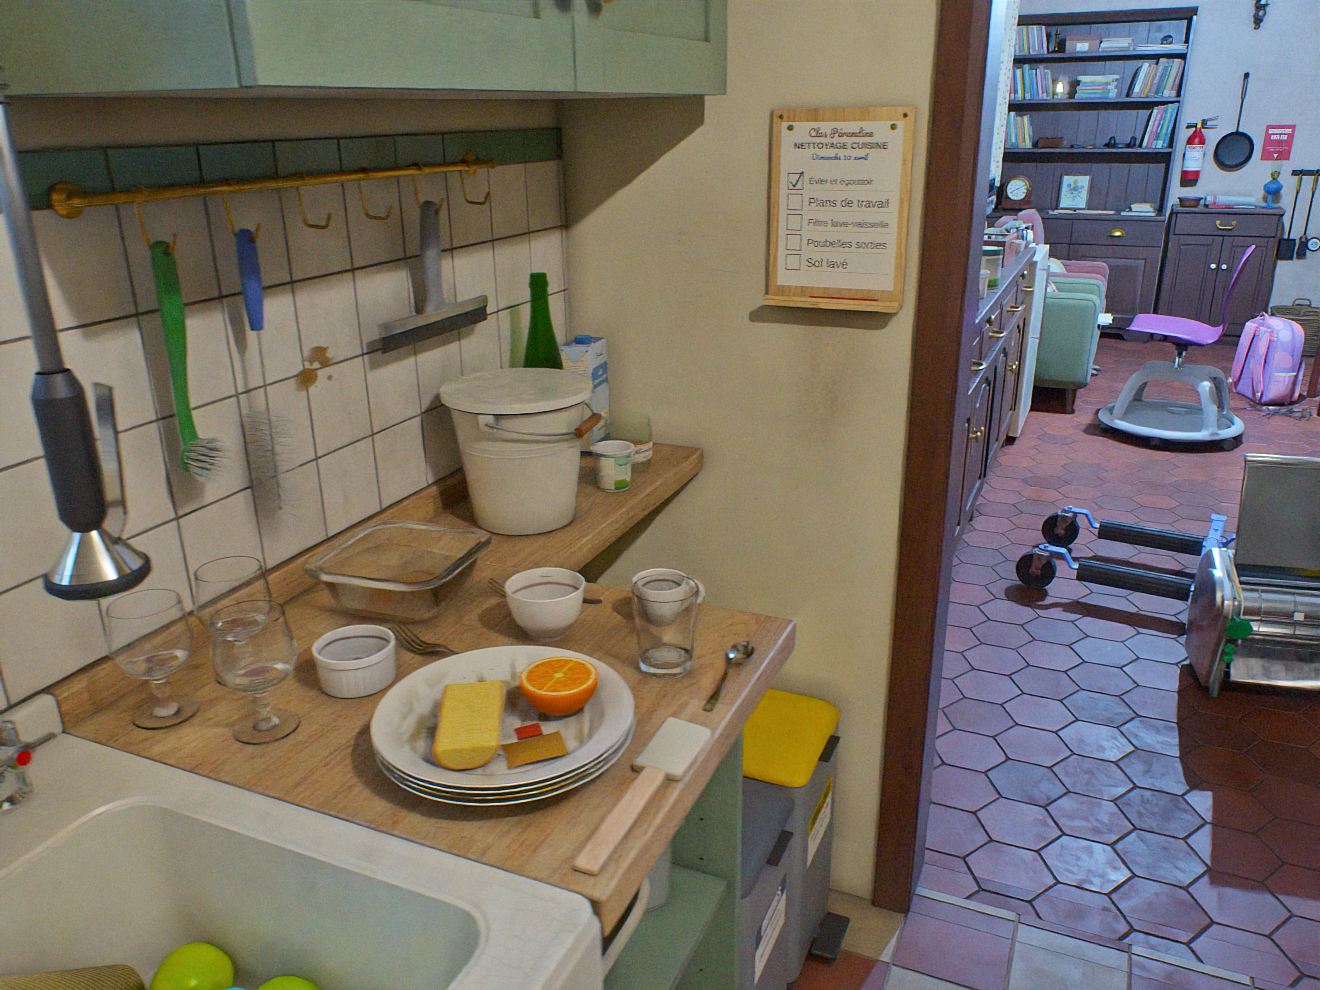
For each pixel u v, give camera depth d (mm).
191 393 1134
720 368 1806
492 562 1407
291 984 875
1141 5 6494
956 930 1977
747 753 1735
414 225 1447
